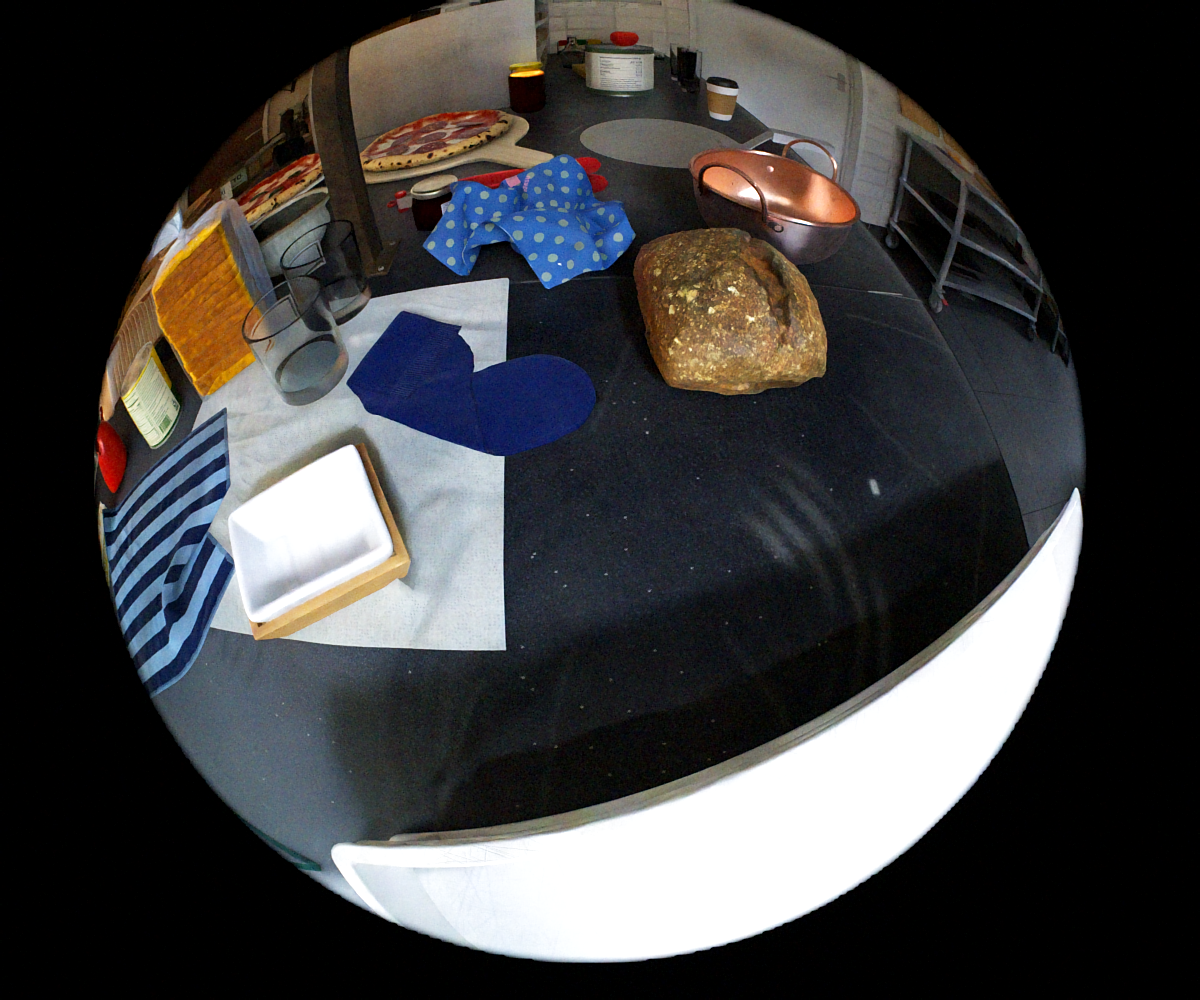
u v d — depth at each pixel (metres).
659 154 0.650
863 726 0.175
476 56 0.698
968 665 0.250
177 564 0.293
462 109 0.827
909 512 0.332
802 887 0.178
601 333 0.428
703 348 0.349
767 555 0.320
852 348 0.423
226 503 0.344
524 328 0.434
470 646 0.291
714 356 0.348
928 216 1.982
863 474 0.351
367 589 0.288
